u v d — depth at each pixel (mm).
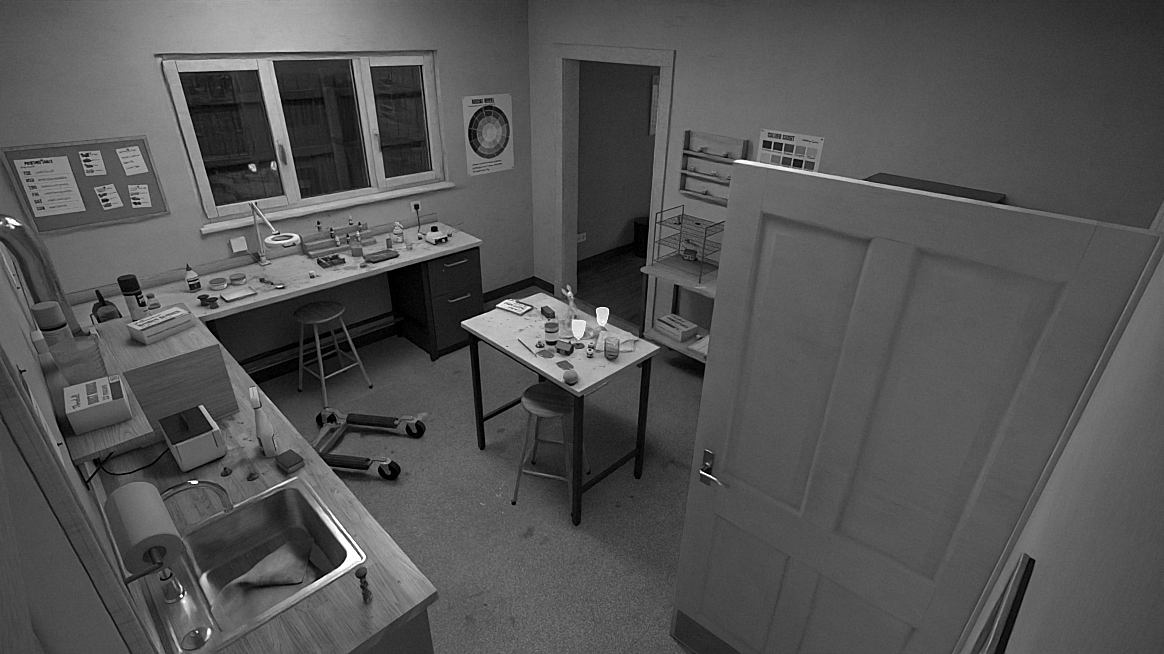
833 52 3243
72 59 2966
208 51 3357
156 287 3534
